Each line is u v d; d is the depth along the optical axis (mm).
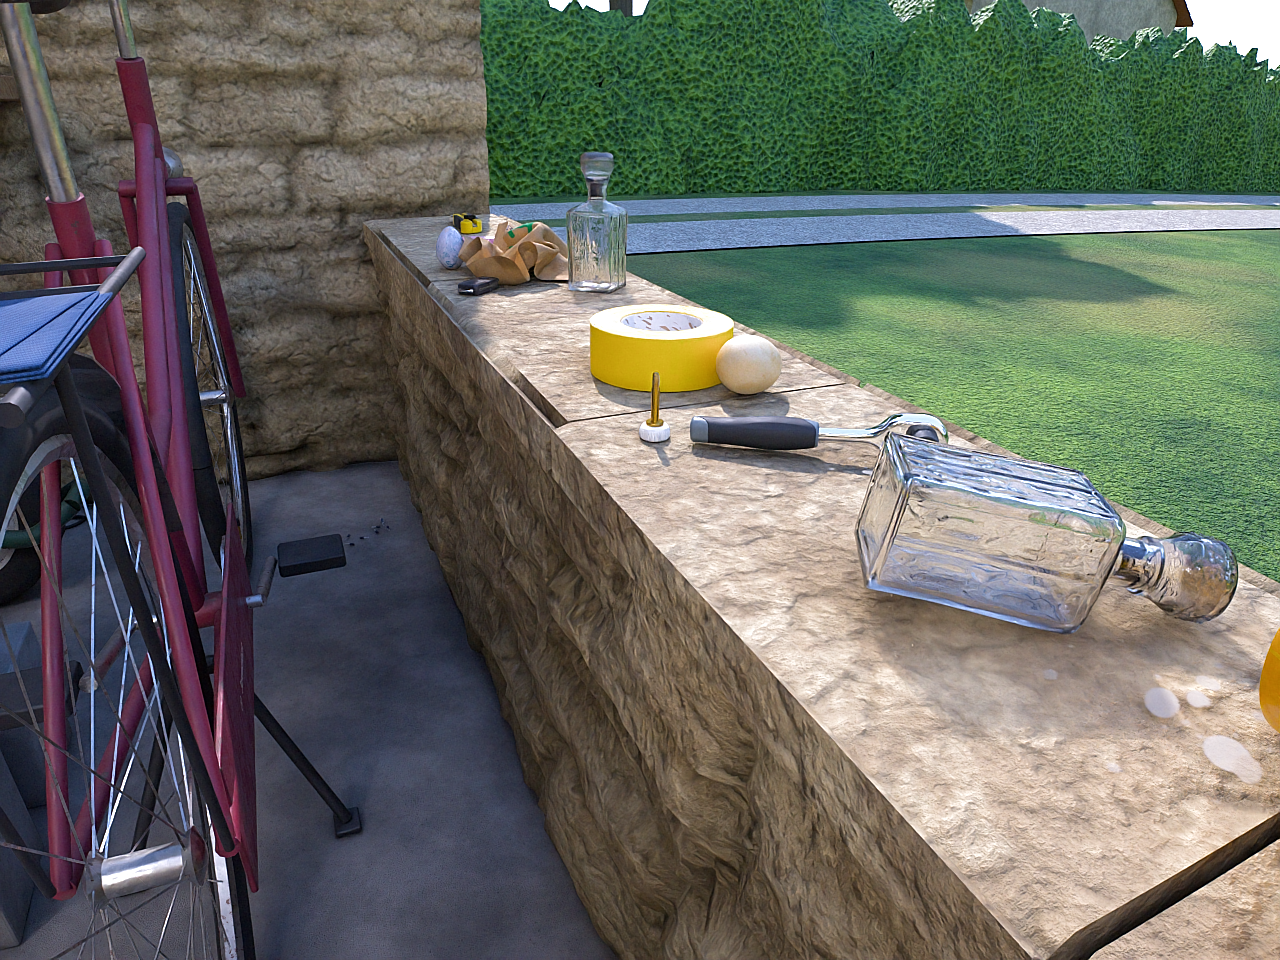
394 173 1754
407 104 1716
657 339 705
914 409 704
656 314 802
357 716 1191
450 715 1200
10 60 545
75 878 532
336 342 1857
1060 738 330
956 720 340
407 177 1768
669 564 460
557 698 808
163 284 1047
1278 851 273
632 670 559
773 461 587
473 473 1104
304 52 1608
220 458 1866
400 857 966
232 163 1629
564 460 624
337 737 1150
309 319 1815
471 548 1186
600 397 712
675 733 508
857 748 329
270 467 1913
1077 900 258
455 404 1159
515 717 1102
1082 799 299
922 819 295
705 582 442
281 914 888
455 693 1245
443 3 1671
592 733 745
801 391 730
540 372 773
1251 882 262
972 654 383
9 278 1545
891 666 374
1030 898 261
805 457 595
